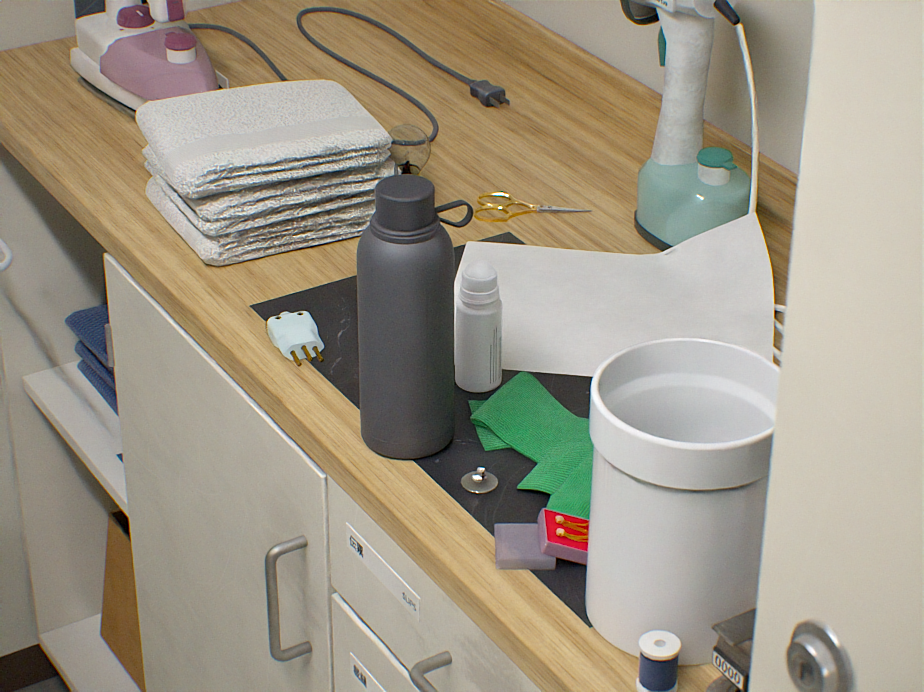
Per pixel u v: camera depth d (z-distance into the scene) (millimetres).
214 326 1737
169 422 1889
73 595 2619
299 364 1667
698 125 1836
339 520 1604
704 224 1809
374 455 1570
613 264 1834
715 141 1959
